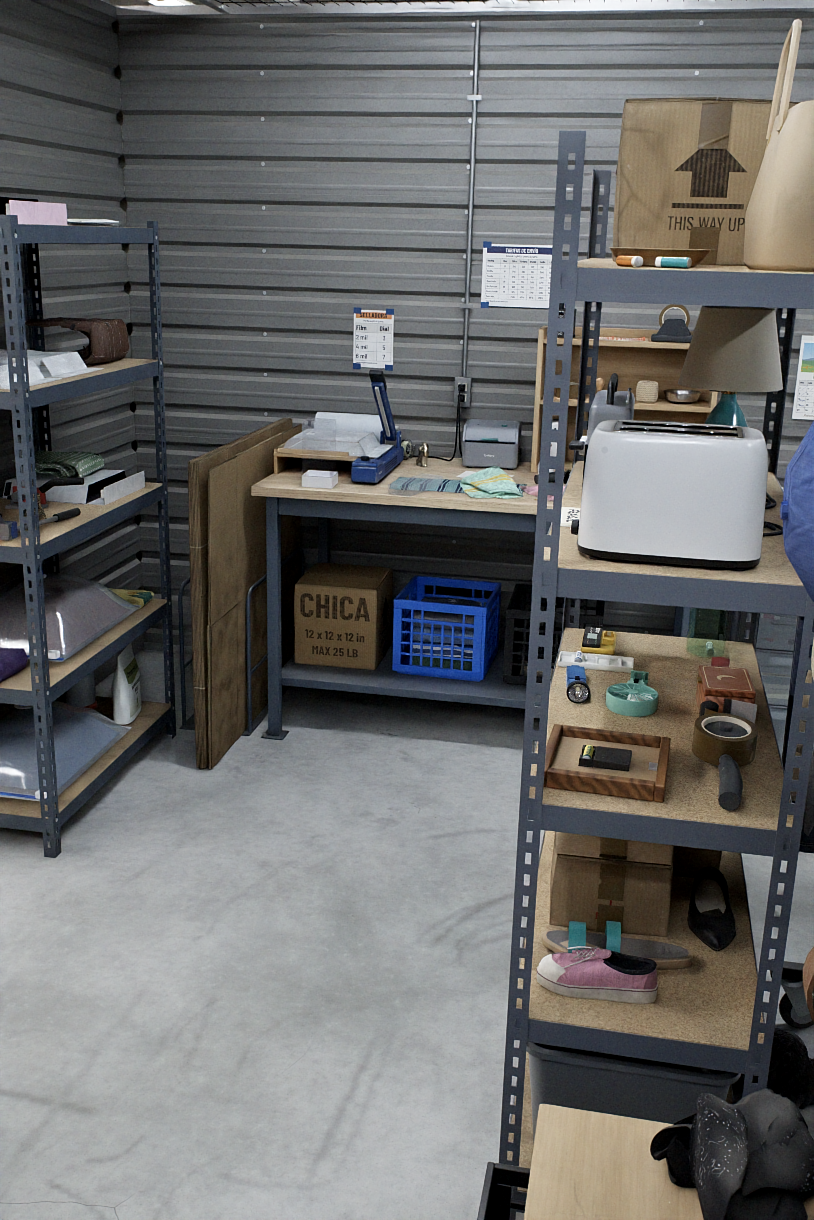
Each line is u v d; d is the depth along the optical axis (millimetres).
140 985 2813
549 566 1741
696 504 1717
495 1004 2776
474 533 4622
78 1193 2204
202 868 3337
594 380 2538
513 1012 1971
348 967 2902
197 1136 2349
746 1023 1973
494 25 4108
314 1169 2274
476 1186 2243
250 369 4624
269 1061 2566
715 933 2174
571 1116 1137
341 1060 2575
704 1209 970
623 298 1615
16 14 3671
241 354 4600
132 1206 2177
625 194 2000
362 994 2800
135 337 4666
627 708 2201
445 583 4473
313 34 4214
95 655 3521
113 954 2931
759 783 1944
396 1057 2589
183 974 2859
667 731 2141
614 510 1748
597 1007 2004
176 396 4703
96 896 3184
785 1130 1010
